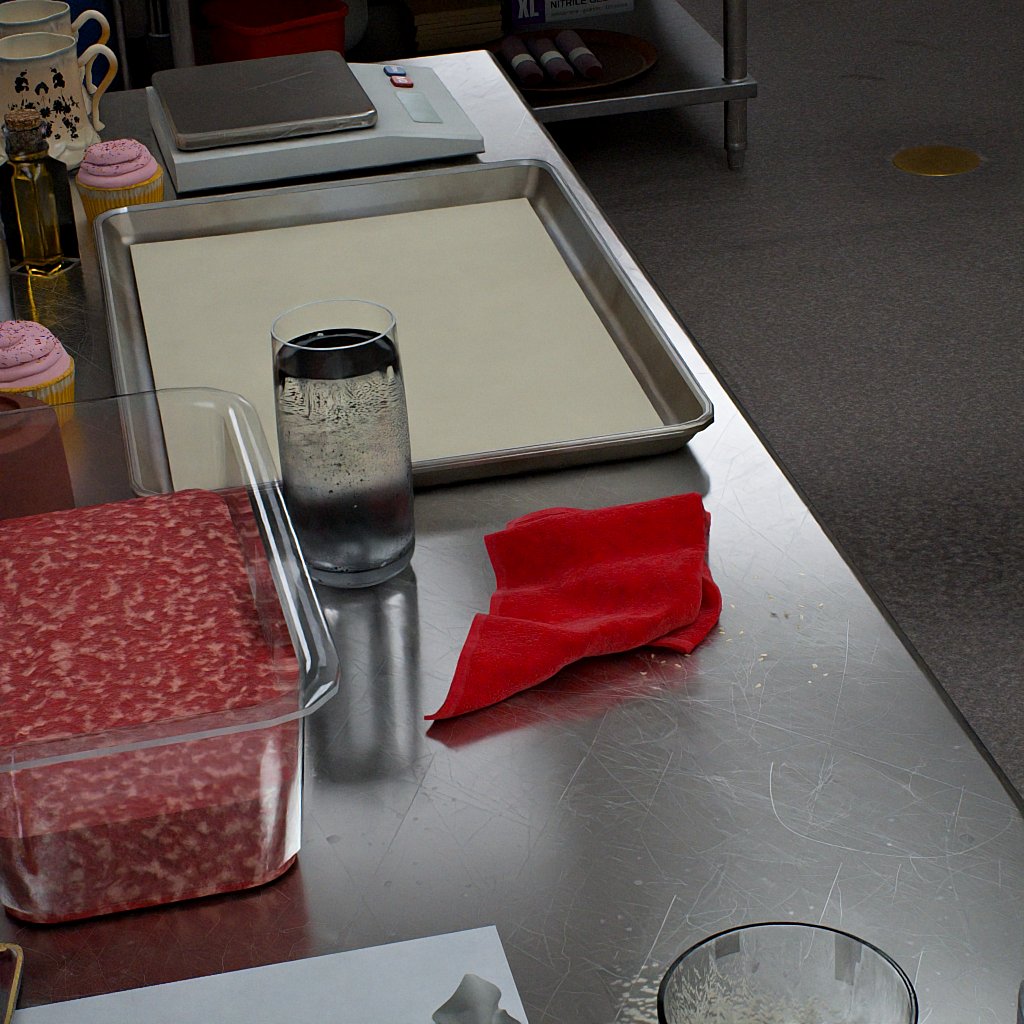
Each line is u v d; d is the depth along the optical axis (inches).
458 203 67.34
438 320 60.11
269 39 160.33
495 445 53.77
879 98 183.40
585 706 44.46
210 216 66.34
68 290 63.40
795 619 46.82
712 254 157.72
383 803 42.04
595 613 46.60
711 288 152.75
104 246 63.68
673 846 40.52
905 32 197.55
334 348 45.91
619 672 45.44
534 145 71.56
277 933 38.98
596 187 169.66
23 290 63.55
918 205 163.55
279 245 65.07
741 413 54.97
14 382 55.20
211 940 38.90
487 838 40.98
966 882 39.27
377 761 43.20
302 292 62.12
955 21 199.47
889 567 120.45
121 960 38.57
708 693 44.64
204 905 39.73
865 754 42.64
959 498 126.47
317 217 66.76
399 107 71.93
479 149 70.52
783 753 42.79
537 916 39.03
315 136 69.54
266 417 55.60
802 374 140.84
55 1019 37.35
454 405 55.69
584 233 63.26
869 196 165.48
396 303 61.20
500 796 42.05
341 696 45.18
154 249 65.17
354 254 64.26
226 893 39.98
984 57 190.79
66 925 39.44
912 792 41.55
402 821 41.54
